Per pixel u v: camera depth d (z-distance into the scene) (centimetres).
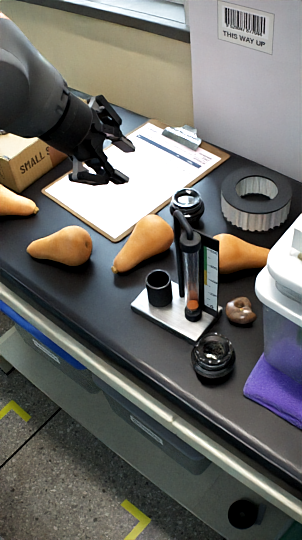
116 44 129.2
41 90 58.5
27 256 92.6
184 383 73.9
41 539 139.9
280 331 76.9
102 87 144.9
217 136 113.6
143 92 134.8
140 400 80.4
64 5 127.3
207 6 91.9
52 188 103.6
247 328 78.9
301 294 54.8
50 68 60.1
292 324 77.4
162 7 117.2
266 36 88.0
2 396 171.7
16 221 98.9
